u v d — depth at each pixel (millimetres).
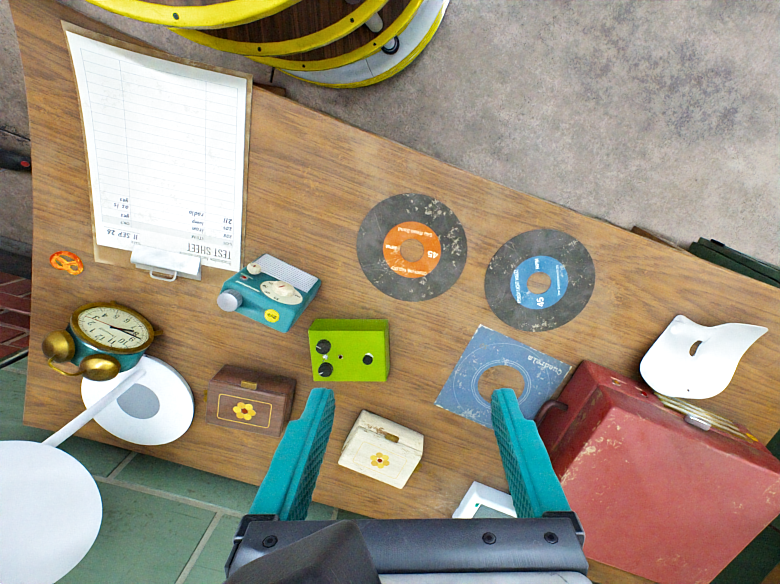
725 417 794
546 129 1346
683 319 728
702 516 710
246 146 652
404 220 689
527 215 685
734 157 1369
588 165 1383
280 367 792
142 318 738
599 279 722
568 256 707
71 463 579
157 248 709
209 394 741
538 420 760
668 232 1457
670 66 1280
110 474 837
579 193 1414
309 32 674
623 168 1385
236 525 831
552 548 148
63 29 605
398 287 730
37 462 561
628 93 1308
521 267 714
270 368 793
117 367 658
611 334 759
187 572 736
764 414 814
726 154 1366
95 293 744
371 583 74
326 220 693
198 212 686
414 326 759
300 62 895
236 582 70
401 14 862
